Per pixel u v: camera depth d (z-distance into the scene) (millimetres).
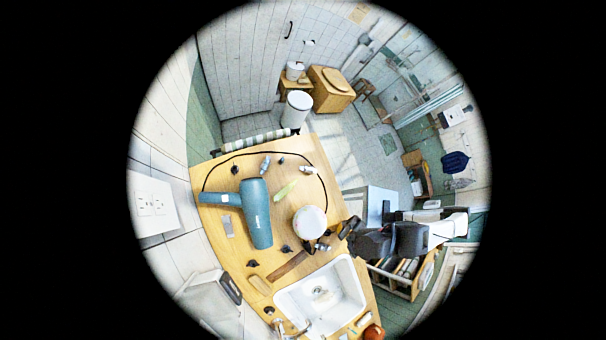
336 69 1462
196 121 416
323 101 1387
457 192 1498
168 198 132
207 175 313
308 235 327
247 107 1098
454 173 1485
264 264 330
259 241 290
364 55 1238
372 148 1961
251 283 272
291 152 442
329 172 491
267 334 196
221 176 338
